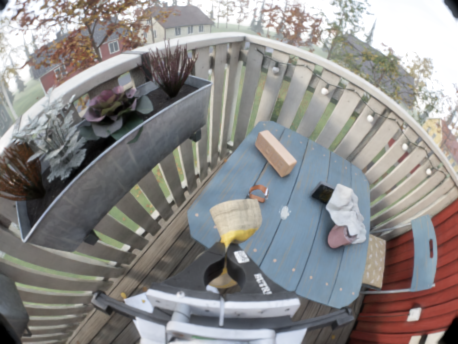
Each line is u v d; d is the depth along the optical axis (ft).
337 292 1.103
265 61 2.506
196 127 1.567
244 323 0.201
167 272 2.992
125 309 0.202
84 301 1.595
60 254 1.109
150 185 2.385
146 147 1.077
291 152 2.254
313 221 1.619
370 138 2.191
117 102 0.796
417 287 0.729
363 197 1.868
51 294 0.868
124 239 2.309
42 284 0.743
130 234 2.423
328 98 2.249
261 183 1.879
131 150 0.952
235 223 0.467
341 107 2.196
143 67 1.204
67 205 0.619
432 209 1.556
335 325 0.172
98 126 0.784
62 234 0.619
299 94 2.531
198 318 0.208
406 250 2.054
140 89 1.273
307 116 2.723
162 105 1.230
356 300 2.492
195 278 0.300
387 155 2.049
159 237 3.467
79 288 1.459
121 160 0.911
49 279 0.880
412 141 1.528
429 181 1.480
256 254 1.380
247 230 0.464
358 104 2.004
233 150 4.666
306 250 1.413
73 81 0.813
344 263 1.301
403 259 1.965
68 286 1.220
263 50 2.315
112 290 2.441
